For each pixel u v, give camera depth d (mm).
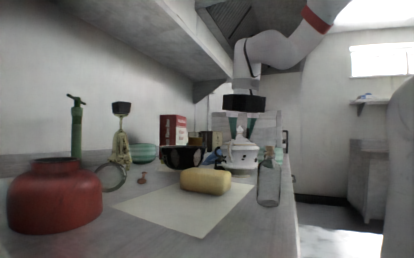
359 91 2424
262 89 2996
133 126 858
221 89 2016
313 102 2679
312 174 2671
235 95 464
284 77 2854
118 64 768
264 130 1363
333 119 2565
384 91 2290
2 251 143
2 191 299
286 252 173
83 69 626
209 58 965
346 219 2075
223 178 349
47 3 495
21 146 458
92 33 648
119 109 570
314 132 2670
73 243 174
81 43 612
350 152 2398
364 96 2226
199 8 1382
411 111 169
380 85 2311
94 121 673
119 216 247
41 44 494
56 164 212
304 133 2727
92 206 226
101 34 684
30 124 479
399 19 2028
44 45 502
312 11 377
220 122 1508
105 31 693
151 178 479
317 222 2043
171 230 216
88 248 169
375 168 1783
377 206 1761
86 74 637
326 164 2595
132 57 840
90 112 657
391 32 2234
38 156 461
